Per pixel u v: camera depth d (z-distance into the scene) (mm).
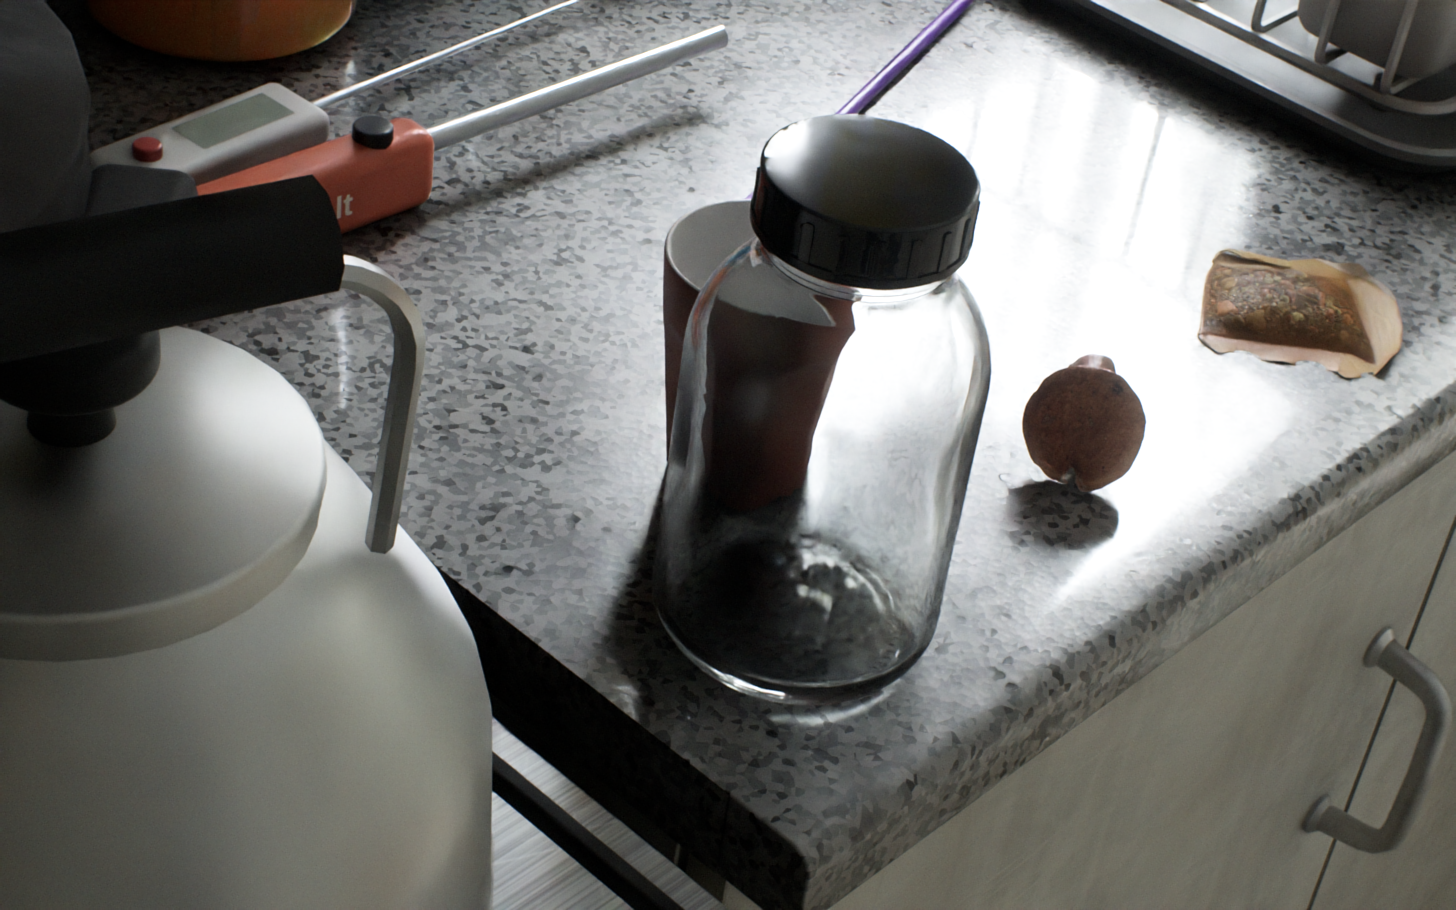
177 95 895
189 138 846
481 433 758
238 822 469
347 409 760
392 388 476
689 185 888
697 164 900
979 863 808
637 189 881
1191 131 963
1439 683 1002
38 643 454
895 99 956
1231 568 756
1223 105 983
